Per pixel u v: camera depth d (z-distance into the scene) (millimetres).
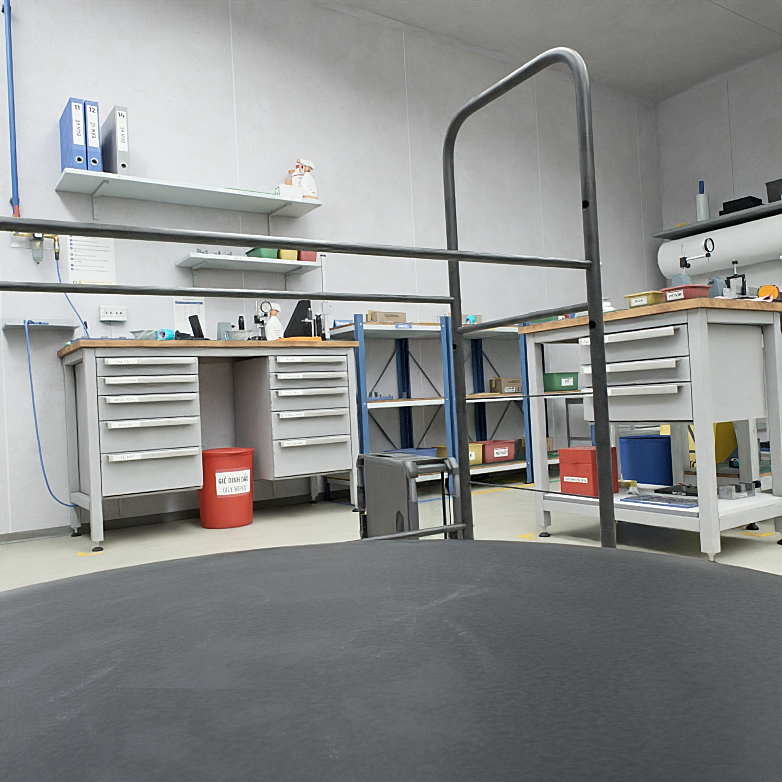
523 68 1567
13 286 1327
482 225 4773
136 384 2956
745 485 2394
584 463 2563
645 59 5101
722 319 2176
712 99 5492
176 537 3068
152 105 3571
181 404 3058
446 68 4656
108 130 3303
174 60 3644
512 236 4923
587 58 5040
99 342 2861
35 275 3241
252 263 3625
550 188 5156
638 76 5373
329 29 4169
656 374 2239
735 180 5361
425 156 4527
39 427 3223
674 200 5792
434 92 4591
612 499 1413
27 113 3251
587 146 1421
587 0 4291
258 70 3904
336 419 3480
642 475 2927
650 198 5809
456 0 4218
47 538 3213
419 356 4433
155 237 995
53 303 3278
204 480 3236
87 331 3294
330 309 4093
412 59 4502
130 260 3479
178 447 3044
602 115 5516
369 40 4325
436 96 4599
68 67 3358
